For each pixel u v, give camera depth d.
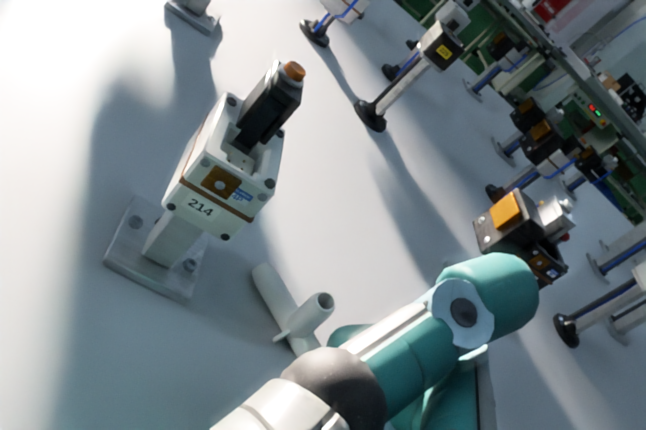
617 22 5.916
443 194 0.526
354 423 0.103
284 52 0.482
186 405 0.201
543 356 0.451
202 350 0.223
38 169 0.221
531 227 0.346
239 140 0.202
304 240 0.323
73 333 0.188
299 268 0.303
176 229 0.213
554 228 0.376
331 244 0.339
